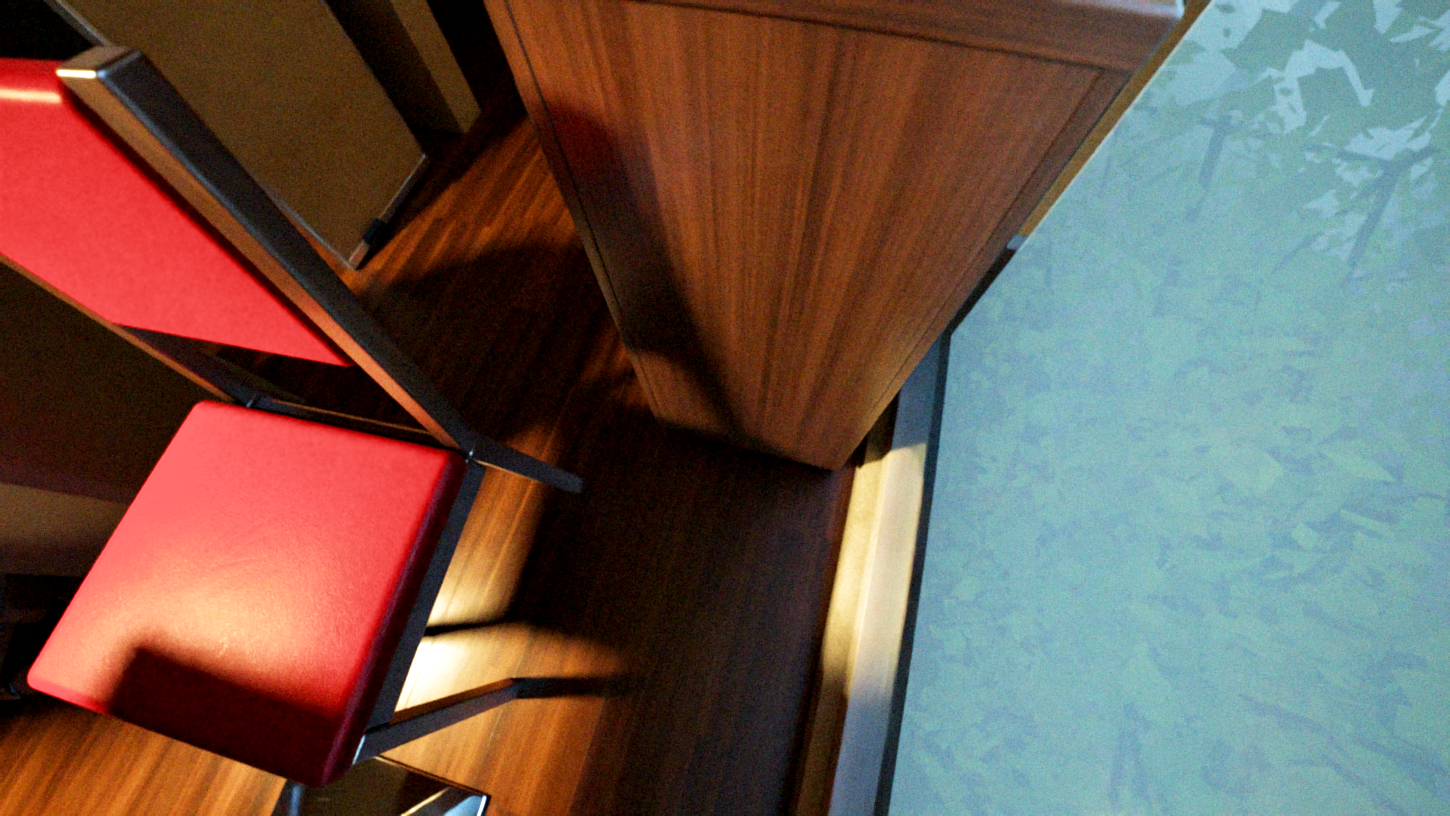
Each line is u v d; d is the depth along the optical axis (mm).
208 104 885
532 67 329
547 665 920
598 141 375
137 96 244
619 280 552
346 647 497
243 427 600
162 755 870
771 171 358
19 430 583
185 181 283
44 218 342
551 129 378
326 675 486
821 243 413
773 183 368
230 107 921
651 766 852
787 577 971
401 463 576
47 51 1622
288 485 565
